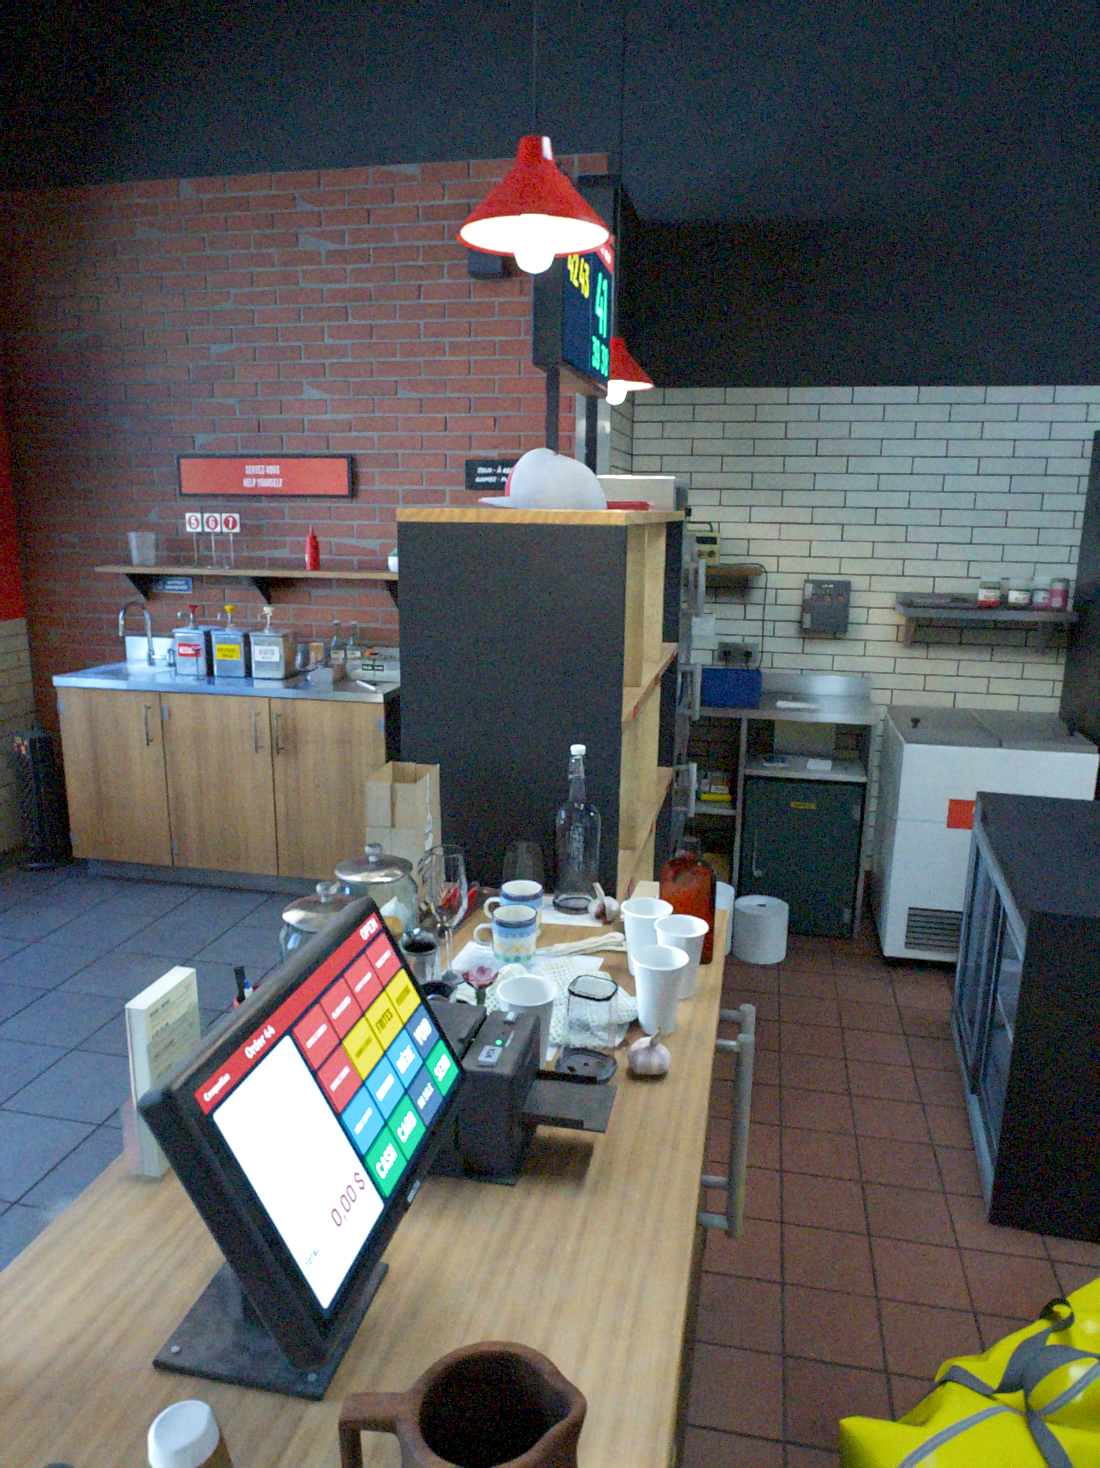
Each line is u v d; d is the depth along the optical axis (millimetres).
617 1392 854
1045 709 4019
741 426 4018
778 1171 2582
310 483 4423
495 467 4245
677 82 3790
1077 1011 2222
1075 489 3821
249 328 4341
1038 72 3545
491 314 4122
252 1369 862
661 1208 1084
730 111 3775
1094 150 3563
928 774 3526
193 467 4519
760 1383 1941
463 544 1880
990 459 3858
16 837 4909
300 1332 692
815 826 3910
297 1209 731
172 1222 1051
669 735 3136
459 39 3917
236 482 4493
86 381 4550
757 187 3814
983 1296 2164
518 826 1982
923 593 4000
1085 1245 2319
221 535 4584
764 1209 2434
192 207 4275
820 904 3974
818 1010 3417
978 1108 2771
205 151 4216
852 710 3846
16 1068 2994
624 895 2111
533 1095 1182
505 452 4237
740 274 3894
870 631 4091
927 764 3519
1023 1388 1513
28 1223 2345
